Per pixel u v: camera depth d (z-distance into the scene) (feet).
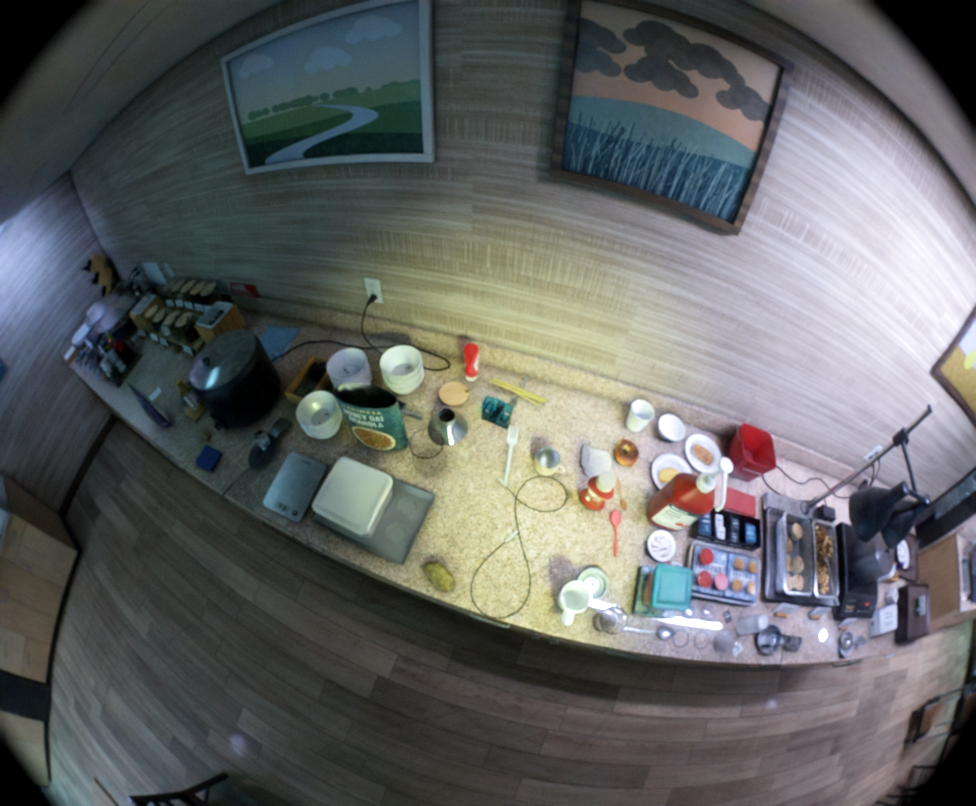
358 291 4.346
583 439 4.027
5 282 2.160
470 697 4.694
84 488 6.011
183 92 1.997
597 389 4.290
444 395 4.281
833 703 3.393
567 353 4.087
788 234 1.962
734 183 1.884
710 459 3.840
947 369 1.445
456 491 3.646
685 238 2.488
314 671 4.742
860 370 2.401
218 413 3.619
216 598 5.220
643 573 3.065
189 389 3.810
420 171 2.791
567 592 3.032
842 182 1.308
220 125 2.503
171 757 2.860
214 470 3.635
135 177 3.199
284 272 4.428
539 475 3.766
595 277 3.168
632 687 4.687
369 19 1.514
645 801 3.259
